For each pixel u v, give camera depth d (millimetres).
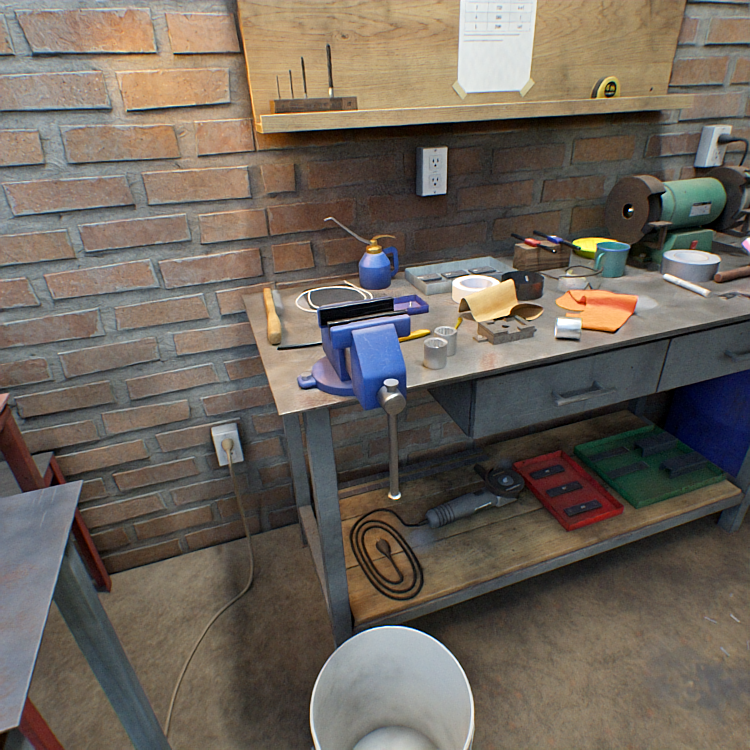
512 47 1264
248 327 1399
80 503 1476
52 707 1274
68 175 1105
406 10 1149
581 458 1732
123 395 1372
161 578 1608
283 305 1193
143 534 1595
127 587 1583
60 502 701
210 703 1269
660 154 1594
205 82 1108
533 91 1334
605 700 1242
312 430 920
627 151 1548
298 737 1194
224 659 1367
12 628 534
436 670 1051
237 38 1092
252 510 1703
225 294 1336
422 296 1278
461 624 1432
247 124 1172
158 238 1219
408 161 1337
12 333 1208
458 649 1368
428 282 1366
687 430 1892
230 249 1291
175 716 1245
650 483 1622
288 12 1076
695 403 1834
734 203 1421
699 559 1598
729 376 1685
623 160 1563
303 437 1631
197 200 1210
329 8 1098
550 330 1071
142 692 918
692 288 1232
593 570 1576
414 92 1235
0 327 1193
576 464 1681
